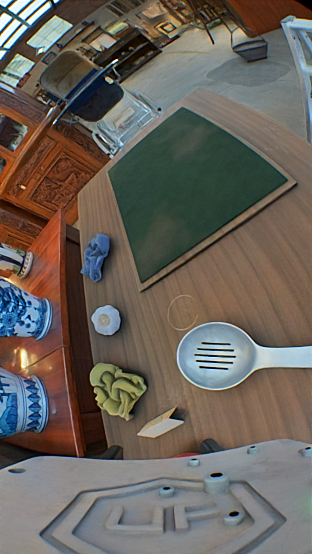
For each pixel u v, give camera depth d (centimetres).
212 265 29.8
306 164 21.3
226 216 28.7
